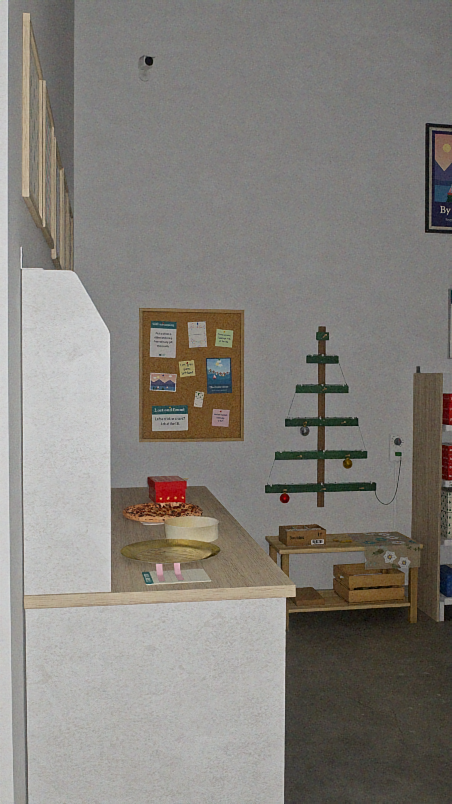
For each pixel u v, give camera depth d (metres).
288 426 4.244
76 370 1.609
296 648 3.663
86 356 1.612
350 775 2.470
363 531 4.372
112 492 3.092
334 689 3.172
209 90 4.125
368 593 4.019
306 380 4.280
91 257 4.047
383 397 4.364
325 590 4.288
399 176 4.333
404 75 4.316
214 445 4.201
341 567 4.248
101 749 1.648
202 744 1.687
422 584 4.259
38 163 1.896
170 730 1.673
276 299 4.232
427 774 2.473
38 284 1.589
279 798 1.724
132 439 4.121
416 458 4.345
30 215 1.789
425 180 4.354
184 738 1.679
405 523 4.416
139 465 4.132
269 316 4.229
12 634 1.435
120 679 1.649
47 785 1.630
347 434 4.334
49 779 1.630
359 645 3.705
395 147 4.322
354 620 4.095
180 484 2.827
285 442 4.271
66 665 1.628
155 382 4.119
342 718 2.895
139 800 1.667
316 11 4.213
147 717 1.663
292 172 4.222
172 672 1.669
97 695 1.642
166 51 4.076
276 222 4.217
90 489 1.623
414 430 4.373
